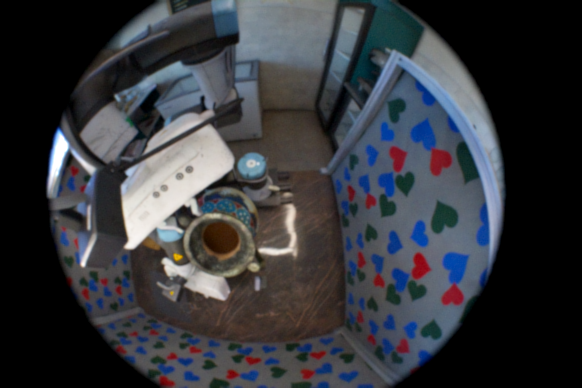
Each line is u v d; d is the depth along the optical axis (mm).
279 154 1649
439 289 86
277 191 569
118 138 51
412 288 164
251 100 1124
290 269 540
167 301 433
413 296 150
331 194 656
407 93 157
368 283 349
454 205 100
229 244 325
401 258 231
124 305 260
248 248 173
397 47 369
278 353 314
